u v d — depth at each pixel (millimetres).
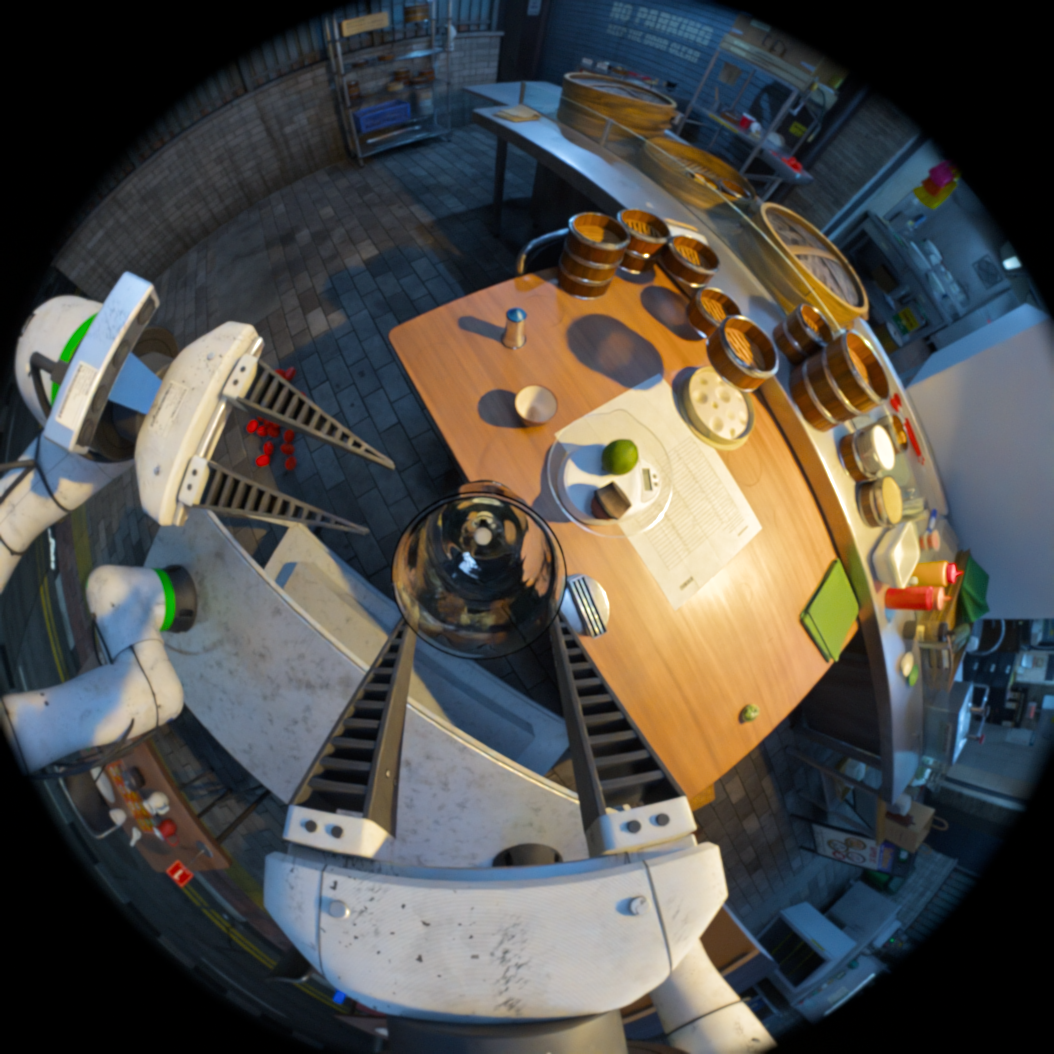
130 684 264
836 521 700
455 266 1526
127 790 413
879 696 693
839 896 1416
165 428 130
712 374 714
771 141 880
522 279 706
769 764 1452
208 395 144
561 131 731
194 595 523
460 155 1668
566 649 152
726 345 483
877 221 1152
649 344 723
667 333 734
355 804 92
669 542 676
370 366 1420
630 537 668
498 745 1022
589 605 612
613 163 723
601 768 103
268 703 532
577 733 116
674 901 54
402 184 1574
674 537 679
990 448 499
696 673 657
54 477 112
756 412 743
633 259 638
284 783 513
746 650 676
